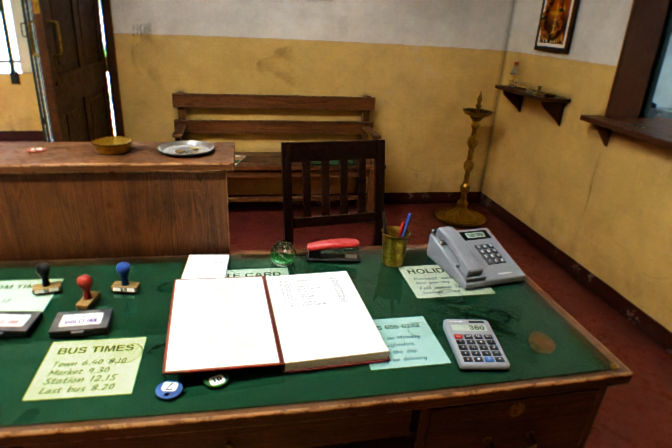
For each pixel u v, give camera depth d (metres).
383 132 3.647
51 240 1.200
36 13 2.055
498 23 3.463
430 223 3.570
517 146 3.457
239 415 0.778
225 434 0.826
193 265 1.202
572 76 2.843
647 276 2.340
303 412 0.798
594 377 0.905
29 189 1.139
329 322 0.988
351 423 0.870
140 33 3.063
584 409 0.983
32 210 1.160
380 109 3.569
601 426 1.774
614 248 2.557
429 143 3.753
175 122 3.253
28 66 4.915
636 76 2.501
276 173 3.240
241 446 0.844
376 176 2.056
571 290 2.735
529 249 3.230
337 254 1.310
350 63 3.391
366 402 0.820
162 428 0.757
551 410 0.963
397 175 3.816
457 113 3.693
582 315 2.493
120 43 3.066
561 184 2.984
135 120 3.280
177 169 1.179
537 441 0.997
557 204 3.029
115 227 1.218
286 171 1.907
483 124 3.771
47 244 1.202
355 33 3.313
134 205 1.204
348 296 1.086
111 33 3.028
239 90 3.328
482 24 3.445
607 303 2.616
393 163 3.767
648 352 2.215
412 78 3.517
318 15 3.220
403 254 1.265
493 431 0.955
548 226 3.127
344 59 3.372
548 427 0.984
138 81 3.181
